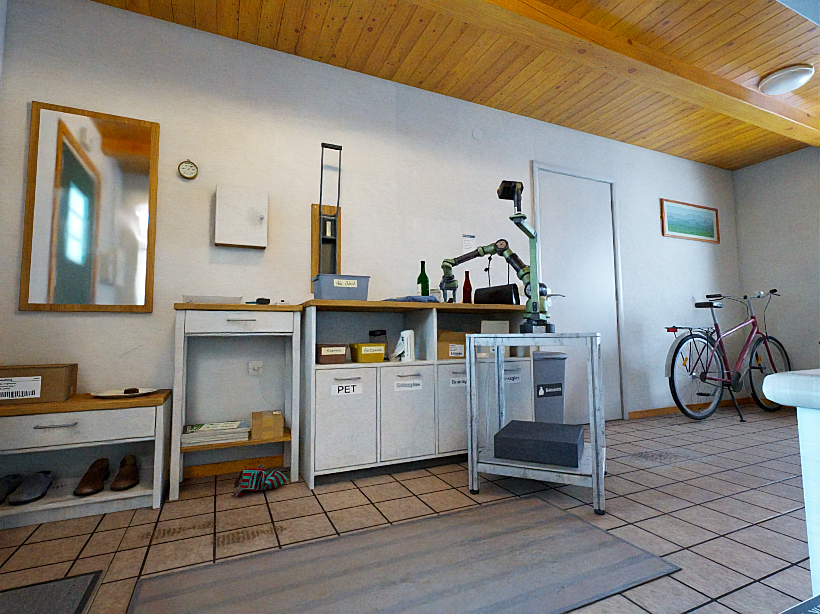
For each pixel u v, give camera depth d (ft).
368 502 5.948
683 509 5.619
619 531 5.009
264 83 8.114
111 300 6.742
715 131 11.768
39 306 6.361
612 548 4.582
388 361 7.569
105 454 6.622
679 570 4.175
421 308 7.672
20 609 3.658
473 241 9.864
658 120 11.123
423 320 7.980
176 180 7.343
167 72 7.417
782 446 8.673
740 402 13.757
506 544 4.688
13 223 6.371
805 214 12.836
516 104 10.275
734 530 5.021
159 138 7.283
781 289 13.331
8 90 6.471
